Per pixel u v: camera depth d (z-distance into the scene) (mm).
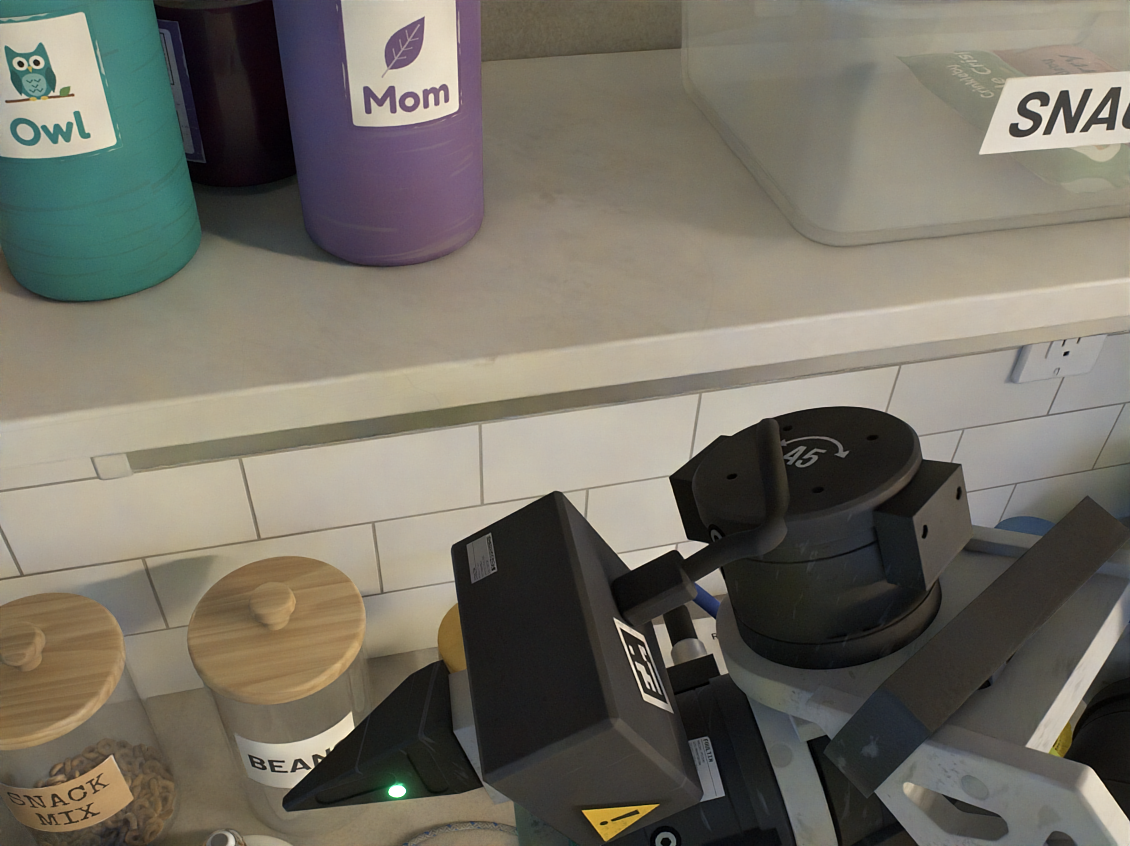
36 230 330
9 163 315
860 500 234
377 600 753
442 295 362
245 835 668
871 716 224
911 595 250
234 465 638
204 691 769
